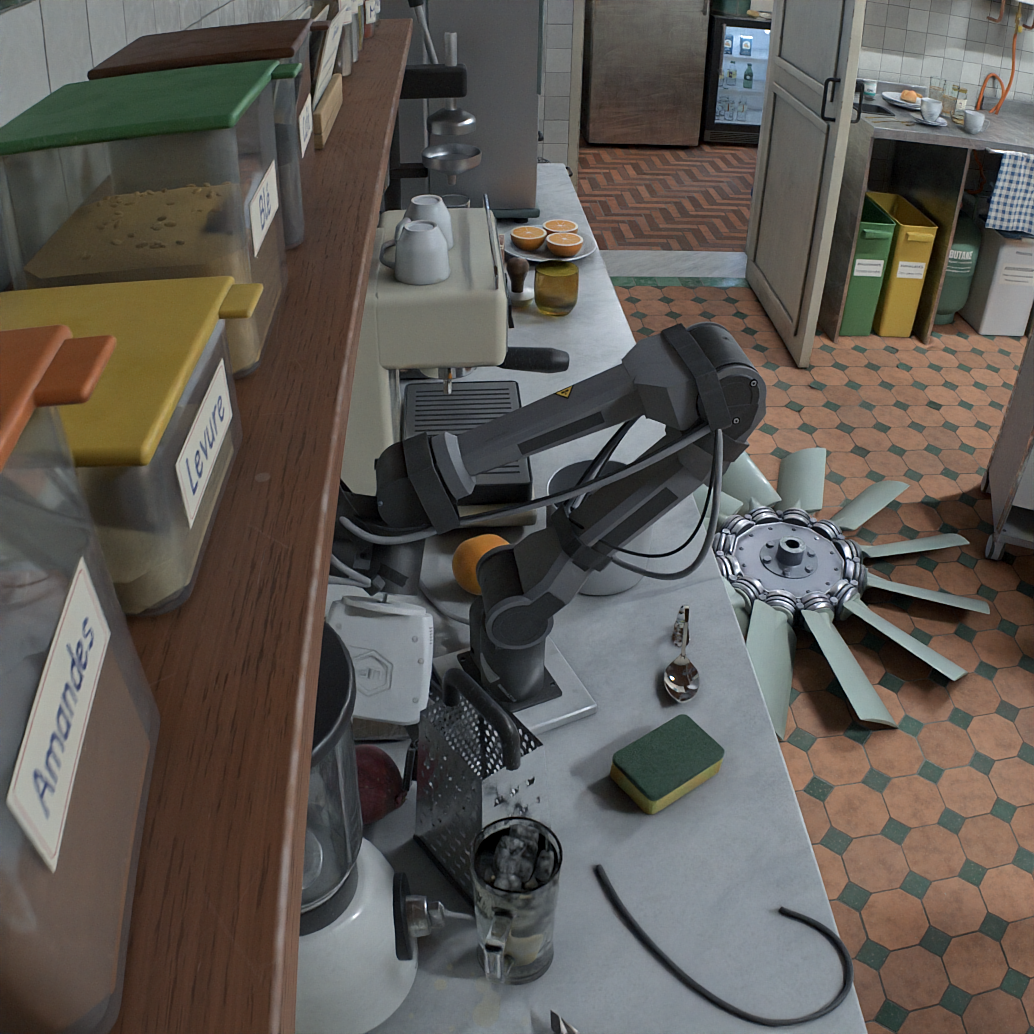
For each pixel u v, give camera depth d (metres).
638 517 0.821
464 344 1.010
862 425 3.083
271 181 0.474
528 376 1.492
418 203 1.045
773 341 3.554
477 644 0.949
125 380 0.302
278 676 0.300
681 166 5.369
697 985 0.693
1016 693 2.103
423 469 0.748
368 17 1.236
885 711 2.021
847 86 2.732
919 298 3.538
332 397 0.441
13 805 0.160
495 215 2.011
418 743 0.729
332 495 0.394
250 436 0.413
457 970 0.710
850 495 2.760
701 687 0.976
